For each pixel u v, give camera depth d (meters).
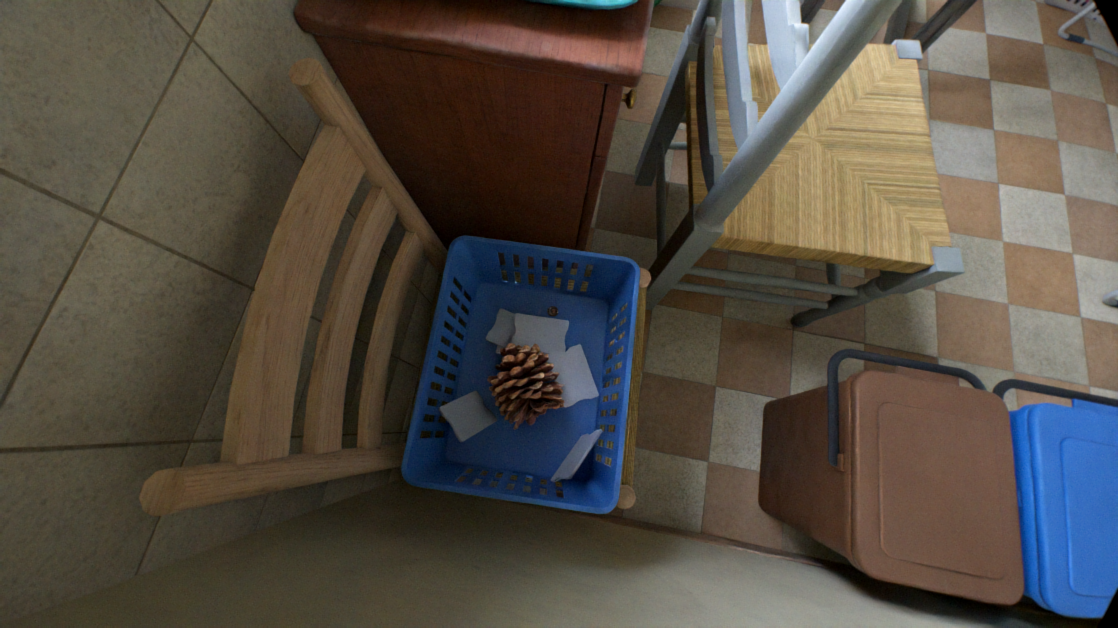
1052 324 1.206
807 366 1.167
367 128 0.571
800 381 1.156
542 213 0.705
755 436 1.118
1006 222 1.286
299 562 0.443
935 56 1.444
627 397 0.549
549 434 0.678
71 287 0.271
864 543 0.697
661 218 1.043
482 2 0.406
